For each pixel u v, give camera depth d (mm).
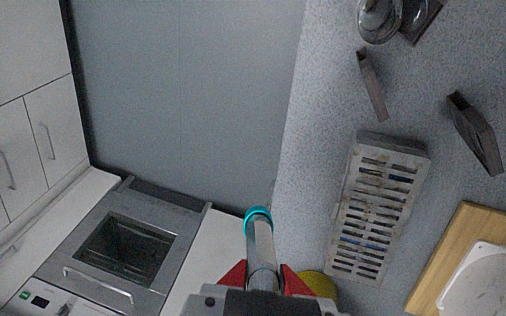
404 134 374
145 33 1406
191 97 1492
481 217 385
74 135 1588
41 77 1319
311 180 439
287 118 406
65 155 1549
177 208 1662
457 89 336
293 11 1196
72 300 1146
